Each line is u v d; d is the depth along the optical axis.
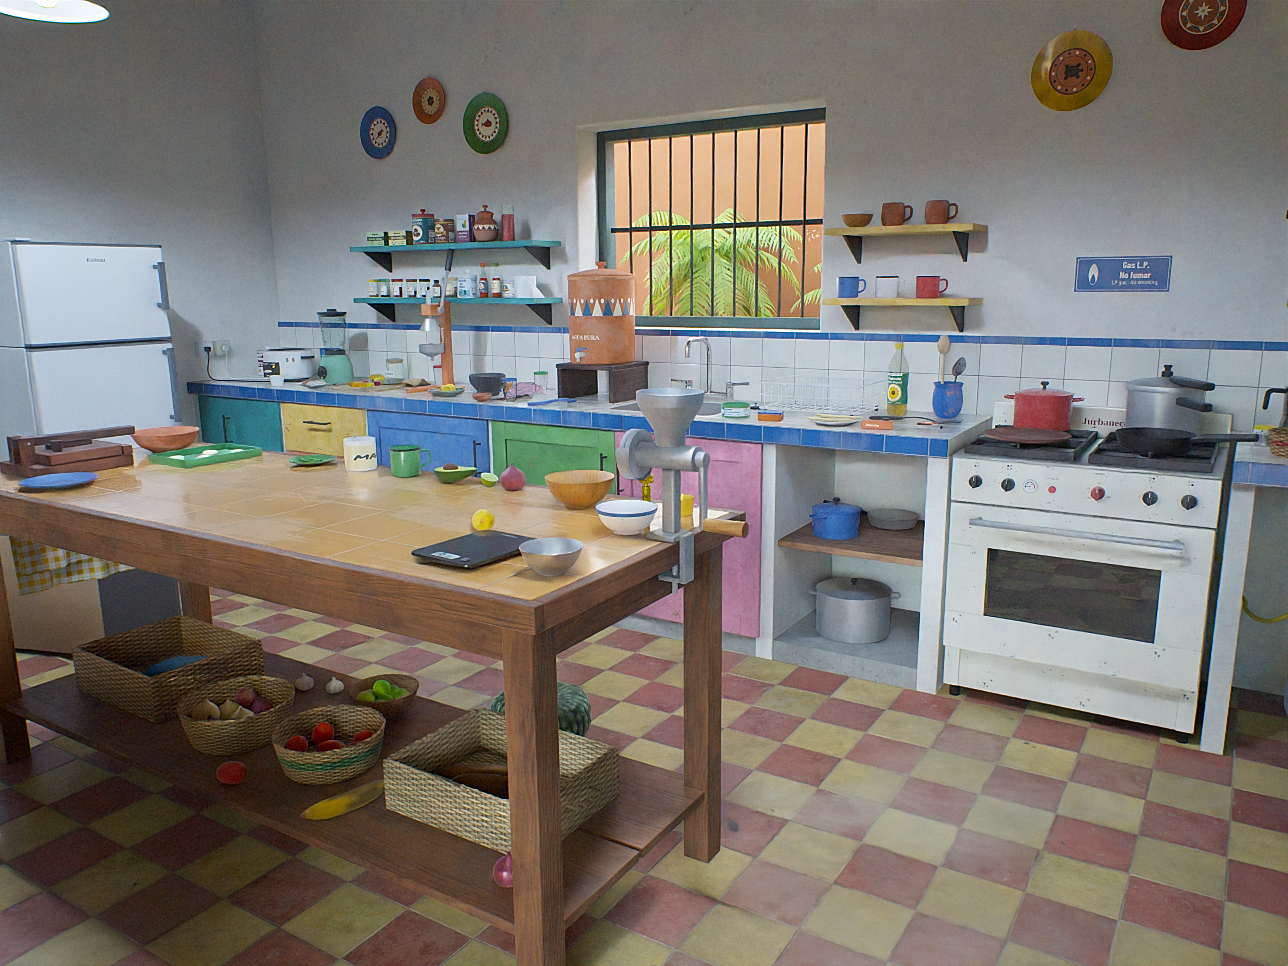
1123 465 2.899
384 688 2.790
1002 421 3.564
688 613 2.291
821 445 3.382
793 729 3.113
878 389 3.840
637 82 4.210
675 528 2.028
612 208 4.638
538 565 1.771
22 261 3.911
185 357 5.268
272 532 2.132
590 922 2.184
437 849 2.130
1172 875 2.331
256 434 5.075
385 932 2.157
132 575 3.822
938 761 2.896
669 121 4.274
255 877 2.362
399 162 5.021
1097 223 3.365
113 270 4.225
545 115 4.492
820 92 3.795
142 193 4.975
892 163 3.698
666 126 4.351
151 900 2.277
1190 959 2.043
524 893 1.818
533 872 1.795
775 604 3.655
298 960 2.070
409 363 5.232
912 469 3.873
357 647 3.853
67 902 2.271
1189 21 3.111
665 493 2.018
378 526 2.175
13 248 3.909
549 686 1.750
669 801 2.318
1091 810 2.620
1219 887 2.283
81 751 3.011
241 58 5.367
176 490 2.580
